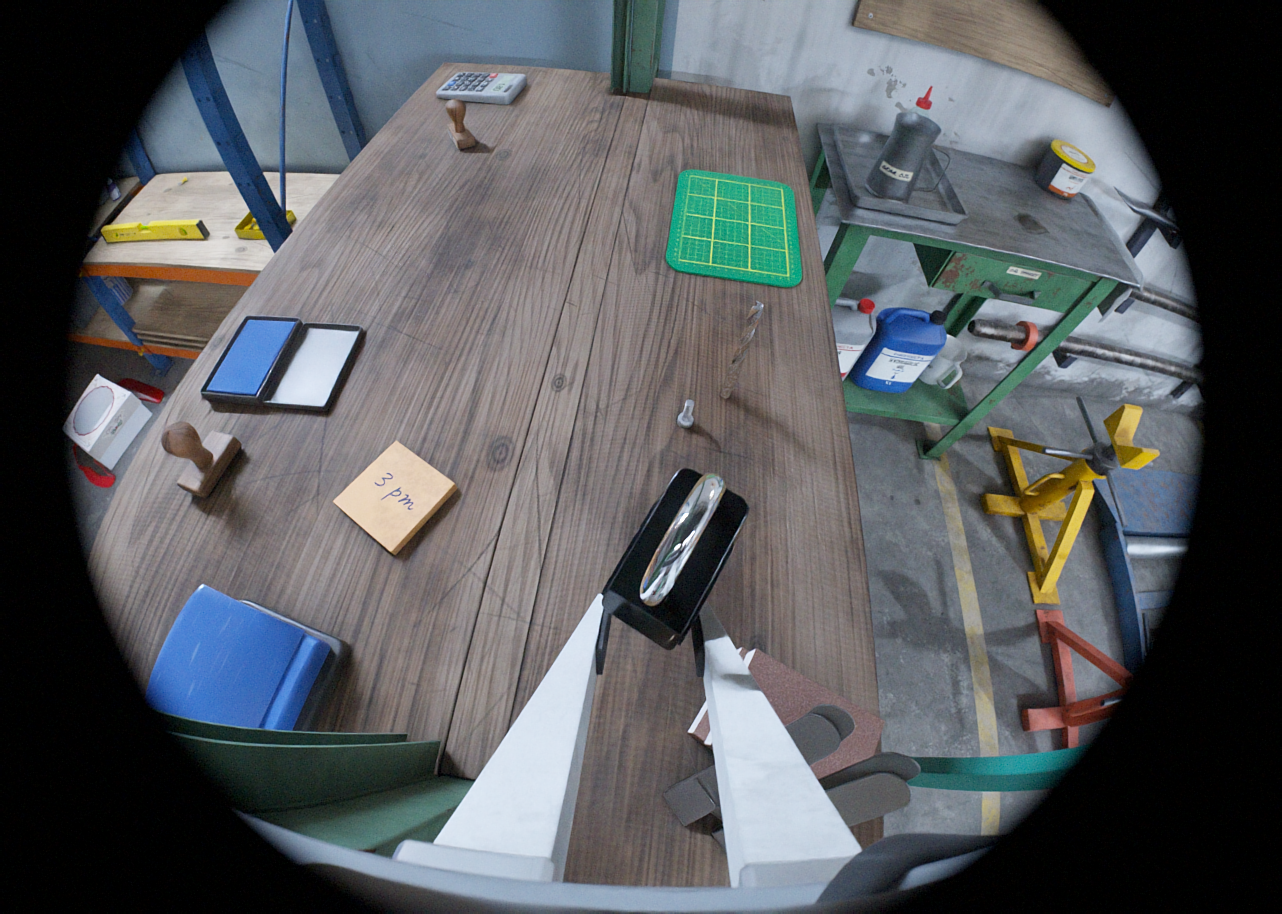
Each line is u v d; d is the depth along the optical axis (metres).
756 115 0.881
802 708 0.312
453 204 0.674
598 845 0.299
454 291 0.578
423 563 0.400
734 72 1.105
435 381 0.504
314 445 0.454
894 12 0.927
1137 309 1.448
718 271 0.619
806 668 0.371
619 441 0.477
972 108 1.075
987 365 1.790
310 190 1.368
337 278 0.582
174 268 1.191
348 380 0.498
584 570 0.406
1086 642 1.179
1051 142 1.093
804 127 1.190
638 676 0.363
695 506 0.112
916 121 0.909
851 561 0.422
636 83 0.895
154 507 0.404
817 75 1.082
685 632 0.137
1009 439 1.624
